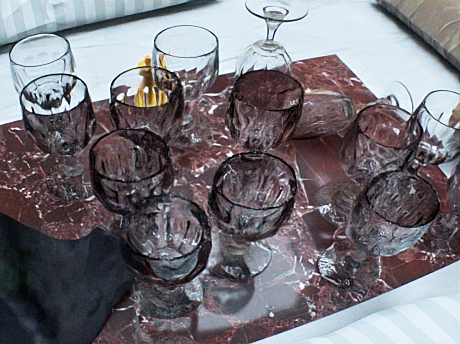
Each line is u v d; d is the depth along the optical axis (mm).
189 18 803
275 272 531
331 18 838
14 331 444
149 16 800
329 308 508
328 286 524
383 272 539
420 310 431
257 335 484
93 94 676
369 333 420
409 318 427
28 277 468
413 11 782
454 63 752
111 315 484
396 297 521
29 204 558
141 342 469
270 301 509
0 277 484
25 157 599
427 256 555
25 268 469
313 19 831
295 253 547
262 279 525
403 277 536
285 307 506
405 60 783
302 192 600
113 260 485
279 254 545
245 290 515
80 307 462
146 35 766
